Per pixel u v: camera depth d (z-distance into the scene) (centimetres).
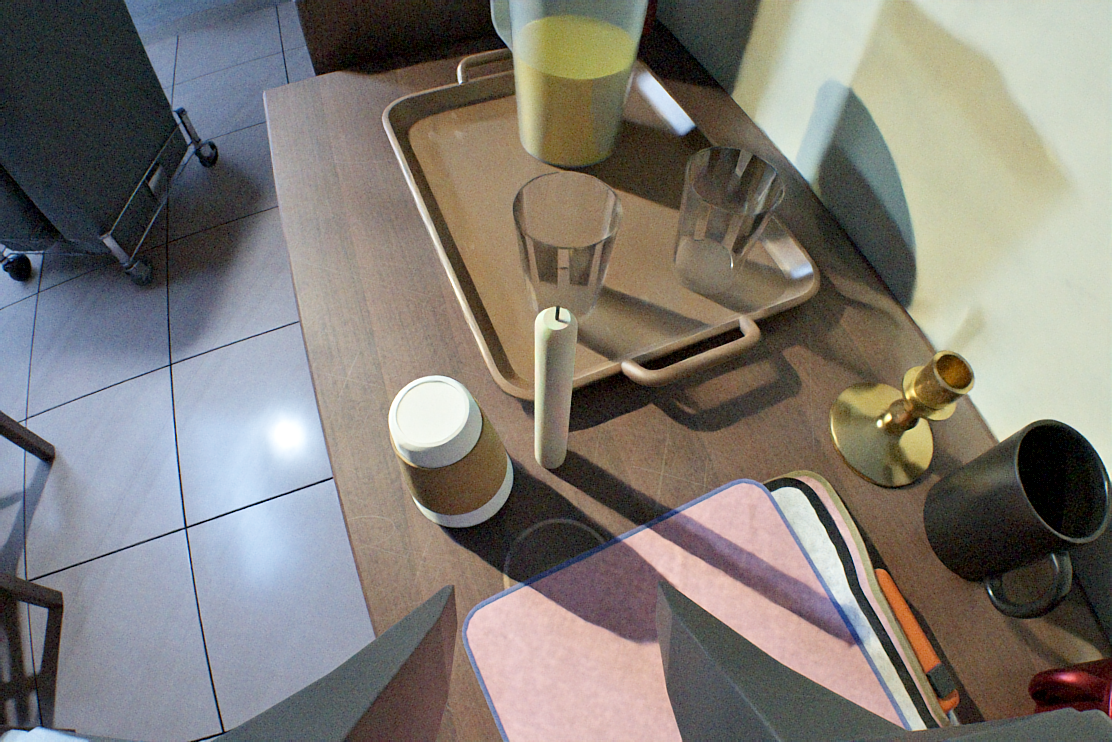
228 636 104.6
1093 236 29.9
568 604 34.4
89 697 95.4
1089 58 25.8
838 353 44.8
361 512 37.0
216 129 173.7
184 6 195.8
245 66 191.3
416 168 51.0
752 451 40.4
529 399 39.1
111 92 115.2
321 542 114.9
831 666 33.3
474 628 33.9
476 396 41.3
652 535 36.8
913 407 35.1
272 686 101.0
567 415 32.8
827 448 40.8
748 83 57.1
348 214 49.0
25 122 93.4
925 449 40.3
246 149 169.0
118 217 126.0
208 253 148.7
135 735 93.4
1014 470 29.8
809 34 46.7
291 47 197.2
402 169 48.9
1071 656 33.9
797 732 6.6
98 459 119.3
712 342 44.6
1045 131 30.6
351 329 43.4
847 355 44.7
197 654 102.3
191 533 113.5
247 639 104.7
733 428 41.2
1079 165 29.2
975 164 36.6
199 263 146.9
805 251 46.7
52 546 108.8
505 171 51.7
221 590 108.6
